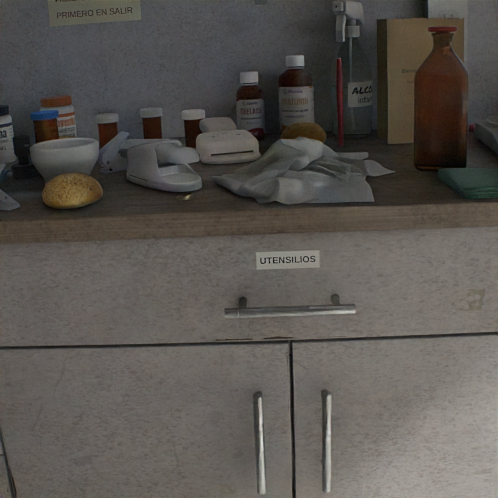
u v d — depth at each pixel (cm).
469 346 90.7
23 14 132.1
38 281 90.0
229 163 110.8
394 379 92.4
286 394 93.5
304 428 94.9
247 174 96.9
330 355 91.7
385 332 90.5
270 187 87.7
